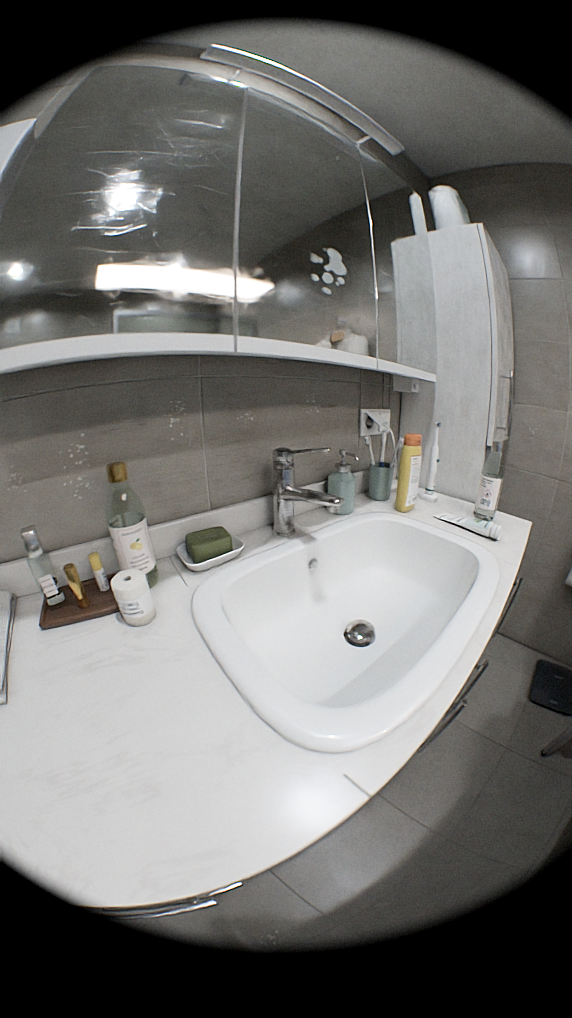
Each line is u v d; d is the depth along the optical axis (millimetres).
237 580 439
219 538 488
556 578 845
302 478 701
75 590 325
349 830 385
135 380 412
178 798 124
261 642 457
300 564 536
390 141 302
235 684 252
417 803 431
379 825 384
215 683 257
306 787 144
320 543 561
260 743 189
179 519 516
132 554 378
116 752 153
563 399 733
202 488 541
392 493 840
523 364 844
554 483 836
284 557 507
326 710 216
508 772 401
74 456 377
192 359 460
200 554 468
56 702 184
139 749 164
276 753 179
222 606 381
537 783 281
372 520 641
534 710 603
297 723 203
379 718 199
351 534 617
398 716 197
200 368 476
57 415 344
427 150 533
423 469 885
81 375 351
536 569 935
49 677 212
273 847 86
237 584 439
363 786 139
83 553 403
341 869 238
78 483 391
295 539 559
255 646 443
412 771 562
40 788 77
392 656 415
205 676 265
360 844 325
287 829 104
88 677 232
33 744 120
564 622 787
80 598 331
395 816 404
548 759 350
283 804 128
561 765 282
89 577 416
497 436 720
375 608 545
